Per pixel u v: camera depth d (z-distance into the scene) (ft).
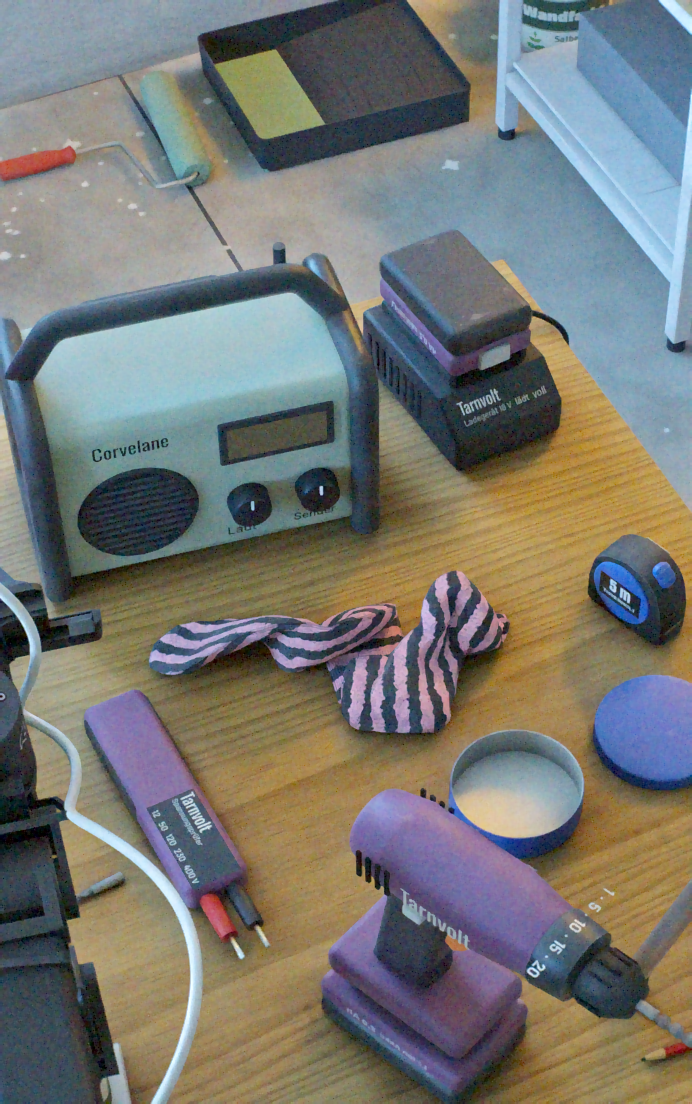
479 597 5.103
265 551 5.438
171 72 10.920
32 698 5.139
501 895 3.876
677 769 4.926
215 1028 4.544
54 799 3.845
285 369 5.094
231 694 5.141
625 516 5.500
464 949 4.115
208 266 9.903
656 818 4.888
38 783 4.974
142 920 4.727
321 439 5.181
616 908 4.730
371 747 5.034
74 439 4.972
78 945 4.684
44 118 10.684
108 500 5.128
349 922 4.719
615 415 5.739
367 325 5.730
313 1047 4.512
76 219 10.147
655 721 5.018
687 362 9.446
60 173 10.383
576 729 5.059
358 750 5.029
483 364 5.481
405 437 5.694
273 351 5.135
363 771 4.989
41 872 3.685
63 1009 3.543
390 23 10.934
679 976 4.610
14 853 3.717
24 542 5.469
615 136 9.733
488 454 5.606
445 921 3.931
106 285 9.829
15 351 5.087
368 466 5.237
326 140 10.316
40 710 5.115
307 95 10.720
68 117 10.684
